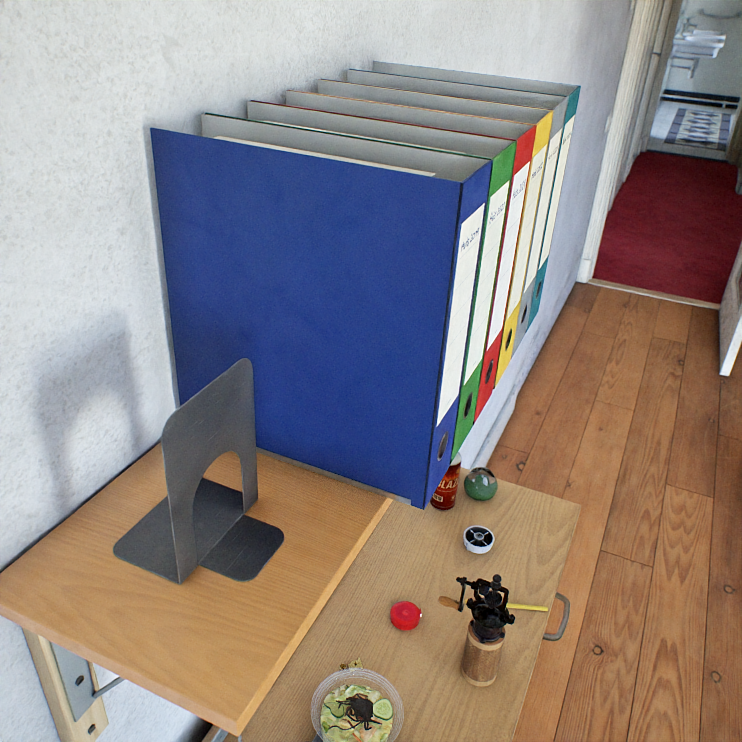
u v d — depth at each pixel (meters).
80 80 0.539
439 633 1.167
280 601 0.575
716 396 3.291
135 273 0.652
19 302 0.540
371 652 1.131
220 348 0.693
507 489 1.478
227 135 0.663
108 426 0.672
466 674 1.090
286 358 0.663
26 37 0.488
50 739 0.713
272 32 0.753
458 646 1.147
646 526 2.538
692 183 6.223
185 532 0.570
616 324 3.870
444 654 1.133
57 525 0.642
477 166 0.576
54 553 0.607
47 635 0.549
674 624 2.177
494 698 1.071
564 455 2.869
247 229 0.613
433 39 1.180
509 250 0.729
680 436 3.012
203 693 0.502
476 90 0.852
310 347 0.644
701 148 7.312
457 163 0.582
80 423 0.636
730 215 5.521
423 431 0.633
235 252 0.630
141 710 0.864
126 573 0.592
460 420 0.726
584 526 2.526
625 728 1.883
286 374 0.672
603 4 2.662
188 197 0.624
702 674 2.031
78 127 0.549
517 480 2.725
